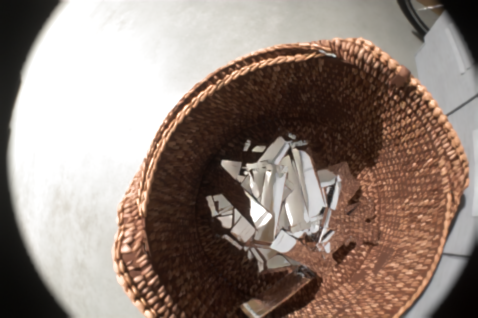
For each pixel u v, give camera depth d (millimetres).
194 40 526
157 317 154
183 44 524
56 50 590
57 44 602
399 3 442
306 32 523
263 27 530
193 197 408
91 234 402
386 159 360
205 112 274
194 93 310
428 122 219
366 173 417
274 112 432
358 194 406
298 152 387
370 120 342
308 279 335
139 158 446
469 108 246
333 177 382
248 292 366
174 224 290
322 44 242
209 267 374
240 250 374
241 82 274
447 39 303
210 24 540
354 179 405
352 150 431
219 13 553
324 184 381
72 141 466
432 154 230
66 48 581
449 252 225
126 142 457
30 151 468
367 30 531
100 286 367
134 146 454
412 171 288
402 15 566
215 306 254
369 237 359
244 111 370
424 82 451
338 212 361
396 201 345
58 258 380
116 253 183
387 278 250
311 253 362
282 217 370
